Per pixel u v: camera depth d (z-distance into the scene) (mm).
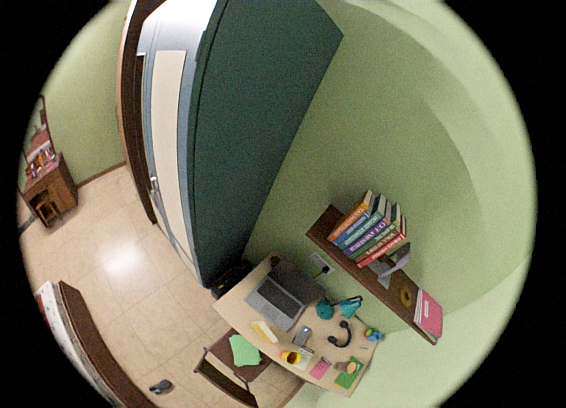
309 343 734
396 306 453
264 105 405
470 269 335
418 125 372
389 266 588
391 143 465
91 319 534
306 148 691
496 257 209
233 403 629
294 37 266
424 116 342
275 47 265
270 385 870
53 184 588
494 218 222
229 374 864
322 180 711
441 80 233
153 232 1512
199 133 314
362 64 387
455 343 229
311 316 866
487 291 231
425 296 483
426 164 405
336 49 394
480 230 286
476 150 238
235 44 204
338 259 530
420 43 203
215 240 786
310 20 235
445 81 223
